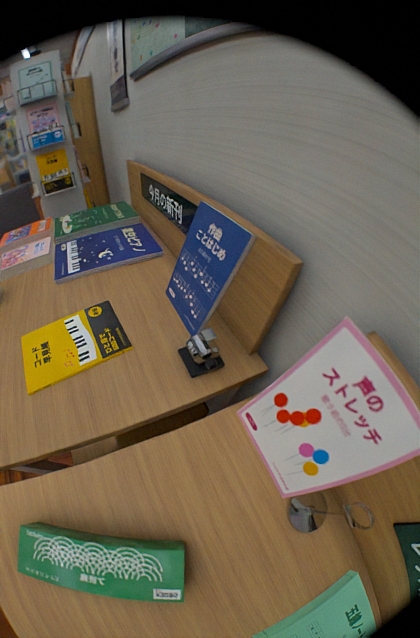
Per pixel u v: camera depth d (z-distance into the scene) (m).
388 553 0.132
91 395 0.340
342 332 0.174
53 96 0.467
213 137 0.260
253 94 0.150
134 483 0.267
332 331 0.183
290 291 0.273
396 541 0.125
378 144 0.082
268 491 0.257
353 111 0.077
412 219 0.095
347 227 0.159
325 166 0.144
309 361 0.210
